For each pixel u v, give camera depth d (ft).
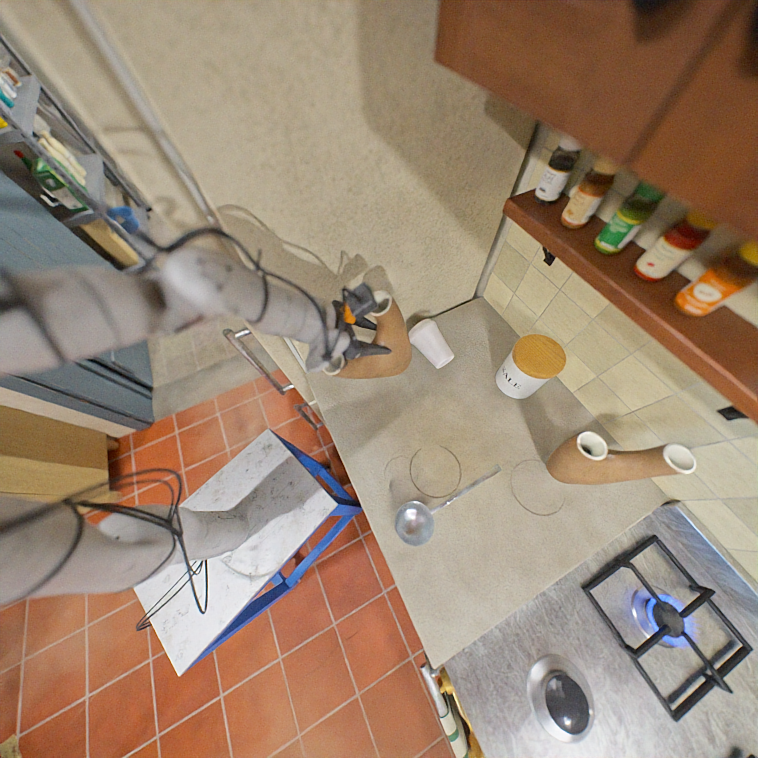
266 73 0.962
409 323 2.746
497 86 0.868
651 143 0.615
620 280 1.359
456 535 1.898
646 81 0.582
